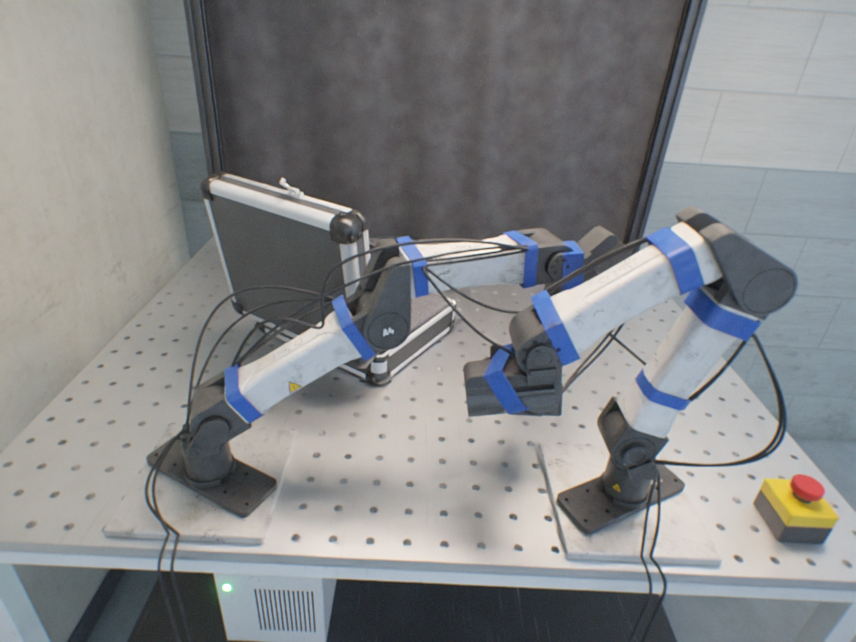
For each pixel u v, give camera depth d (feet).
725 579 2.311
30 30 3.623
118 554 2.282
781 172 5.754
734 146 5.631
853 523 2.585
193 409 2.321
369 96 4.855
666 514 2.513
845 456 7.279
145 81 5.130
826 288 6.417
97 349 4.602
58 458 2.660
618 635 4.195
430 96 4.842
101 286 4.607
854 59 5.211
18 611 2.629
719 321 2.002
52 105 3.878
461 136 5.037
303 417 3.029
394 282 2.178
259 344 2.432
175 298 4.150
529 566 2.284
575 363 3.671
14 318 3.629
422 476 2.692
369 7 4.520
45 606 4.118
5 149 3.467
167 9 5.102
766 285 1.887
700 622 5.112
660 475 2.686
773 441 2.133
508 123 4.974
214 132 4.865
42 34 3.737
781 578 2.303
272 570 2.374
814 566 2.361
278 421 2.988
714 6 5.014
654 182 5.040
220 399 2.267
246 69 4.767
